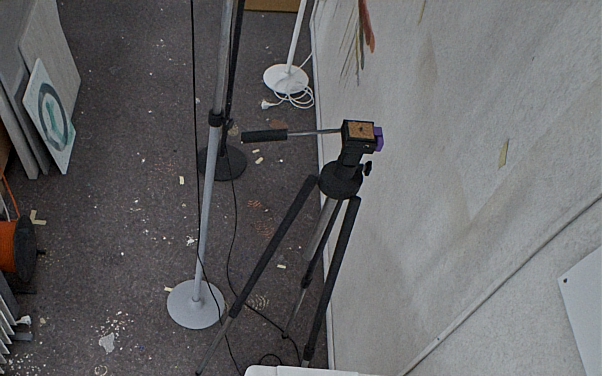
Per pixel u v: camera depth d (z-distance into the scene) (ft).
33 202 7.745
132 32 9.627
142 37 9.559
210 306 6.875
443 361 3.730
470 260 3.472
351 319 5.897
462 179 3.659
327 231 4.181
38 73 7.190
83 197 7.798
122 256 7.318
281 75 8.919
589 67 2.673
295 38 8.295
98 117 8.576
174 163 8.120
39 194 7.817
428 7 4.546
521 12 3.268
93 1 10.072
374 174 5.551
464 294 3.516
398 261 4.705
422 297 4.156
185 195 7.831
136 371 6.511
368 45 6.110
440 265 3.896
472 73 3.662
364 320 5.465
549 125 2.824
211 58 9.291
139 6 10.005
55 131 7.668
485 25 3.606
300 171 8.059
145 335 6.747
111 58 9.275
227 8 3.428
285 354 6.632
